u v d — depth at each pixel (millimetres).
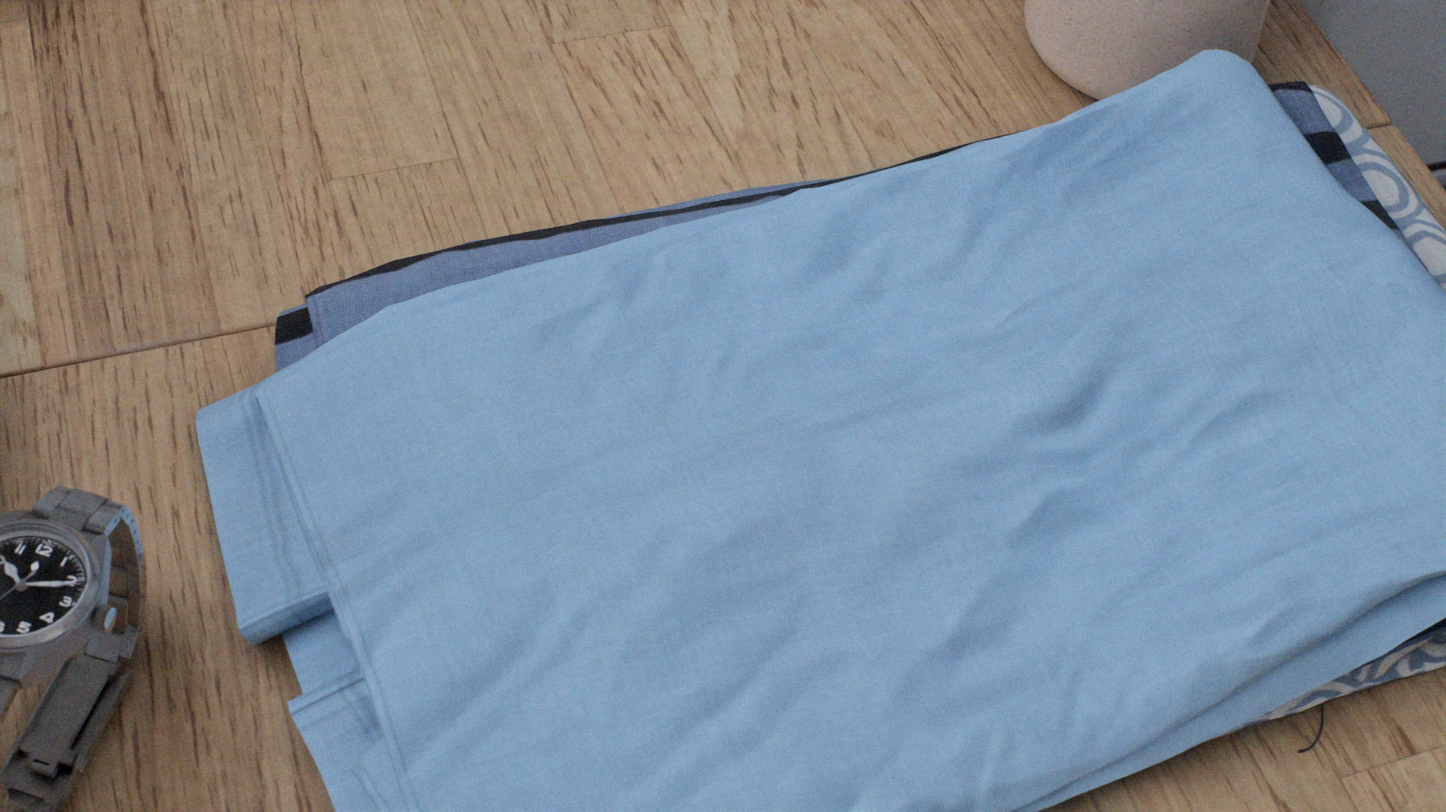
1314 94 689
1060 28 695
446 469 558
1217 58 641
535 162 674
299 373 581
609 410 573
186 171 662
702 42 718
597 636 514
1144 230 620
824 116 696
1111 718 512
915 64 717
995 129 698
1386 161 675
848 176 649
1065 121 619
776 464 548
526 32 716
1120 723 512
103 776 517
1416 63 1640
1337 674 536
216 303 626
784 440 559
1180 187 628
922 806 497
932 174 613
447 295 600
